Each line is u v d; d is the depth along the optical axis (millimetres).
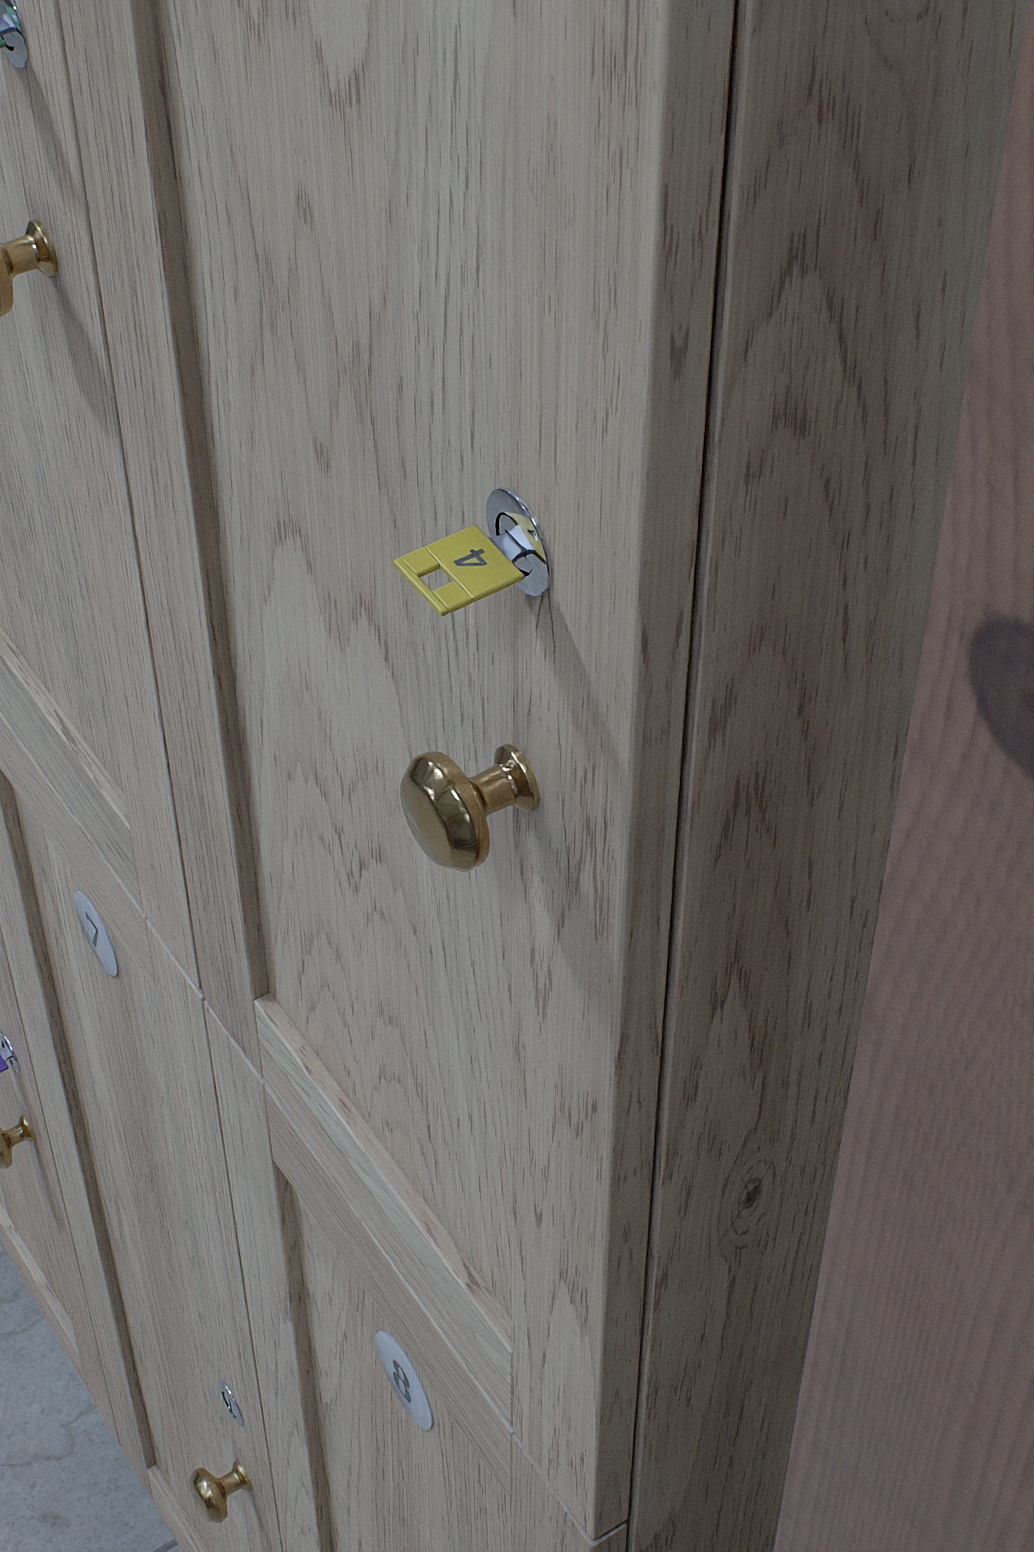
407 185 603
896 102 511
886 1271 545
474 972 790
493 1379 930
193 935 1055
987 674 418
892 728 665
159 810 1016
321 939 920
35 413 967
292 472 750
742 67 480
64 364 880
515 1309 870
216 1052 1100
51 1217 1712
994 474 393
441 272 607
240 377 756
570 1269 801
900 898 474
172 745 959
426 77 572
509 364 595
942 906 461
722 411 541
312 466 734
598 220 514
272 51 640
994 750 425
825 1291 578
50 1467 1958
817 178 511
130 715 995
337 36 604
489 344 600
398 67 582
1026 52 347
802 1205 823
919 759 447
